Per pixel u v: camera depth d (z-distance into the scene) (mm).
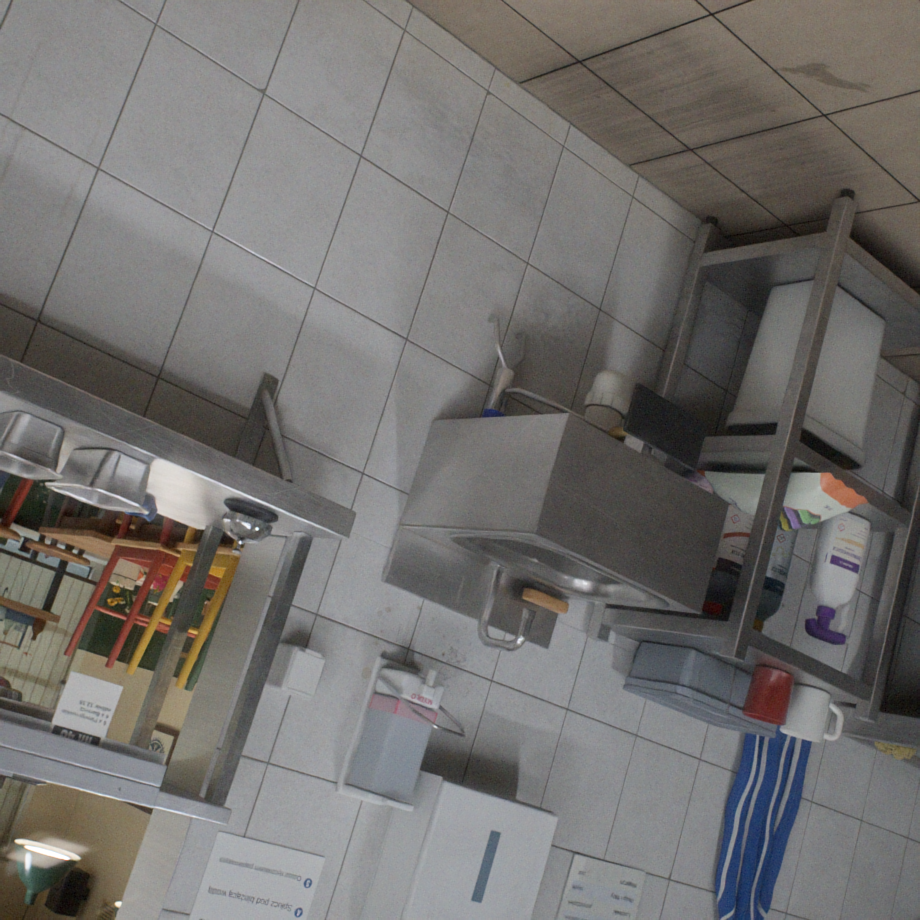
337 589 2209
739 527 2653
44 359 1903
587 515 2071
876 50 2054
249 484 1894
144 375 1998
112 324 1967
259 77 2123
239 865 2088
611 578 2363
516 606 2434
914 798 3235
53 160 1914
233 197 2093
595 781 2572
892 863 3177
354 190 2235
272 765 2131
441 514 2202
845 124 2273
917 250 2621
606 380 2286
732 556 2639
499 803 2264
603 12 2169
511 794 2441
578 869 2535
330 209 2205
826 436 2530
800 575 2967
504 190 2439
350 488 2226
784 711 2403
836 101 2216
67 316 1925
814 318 2404
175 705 6838
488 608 2333
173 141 2030
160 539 4674
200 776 2063
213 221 2071
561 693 2518
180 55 2038
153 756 1876
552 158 2513
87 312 1943
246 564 2208
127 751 1852
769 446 2371
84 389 1940
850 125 2271
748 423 2562
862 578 3112
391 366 2279
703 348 2772
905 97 2148
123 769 1831
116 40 1974
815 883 2994
